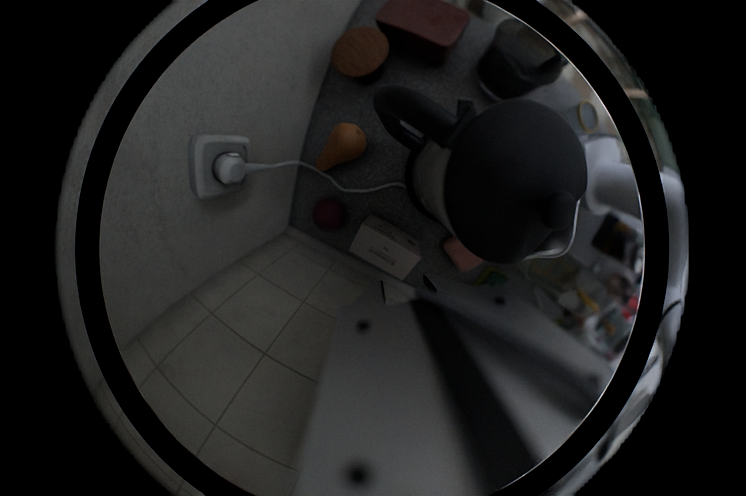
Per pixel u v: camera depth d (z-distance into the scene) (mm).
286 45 118
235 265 252
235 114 134
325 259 378
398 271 300
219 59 70
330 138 228
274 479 61
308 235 402
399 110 86
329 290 309
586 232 214
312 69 186
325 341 224
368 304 98
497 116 61
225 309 187
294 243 376
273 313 222
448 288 113
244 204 231
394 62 187
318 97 240
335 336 62
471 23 111
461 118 70
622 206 82
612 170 86
